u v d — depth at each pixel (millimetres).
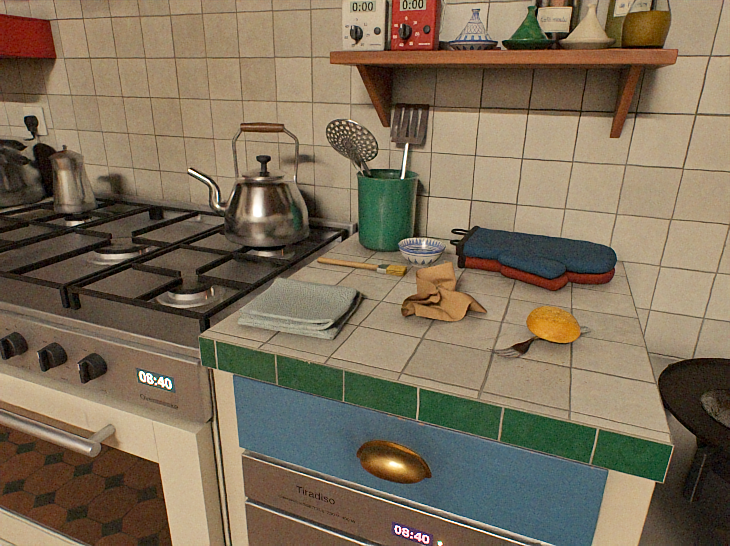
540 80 994
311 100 1187
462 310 764
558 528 591
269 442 727
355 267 979
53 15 1387
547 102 1002
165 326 793
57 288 840
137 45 1317
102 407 818
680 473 744
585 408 561
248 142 1288
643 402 574
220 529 856
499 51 828
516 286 904
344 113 1167
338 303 766
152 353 752
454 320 764
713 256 982
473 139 1078
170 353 747
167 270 914
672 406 751
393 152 1154
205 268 936
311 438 693
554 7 864
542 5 875
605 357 669
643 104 943
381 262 1015
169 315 831
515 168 1066
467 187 1117
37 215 1394
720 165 929
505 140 1055
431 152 1121
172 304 864
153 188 1456
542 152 1036
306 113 1202
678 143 942
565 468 562
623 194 1005
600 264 889
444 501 642
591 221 1044
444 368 636
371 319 766
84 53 1390
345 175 1217
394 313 788
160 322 806
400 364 643
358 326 743
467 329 740
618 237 1034
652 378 622
